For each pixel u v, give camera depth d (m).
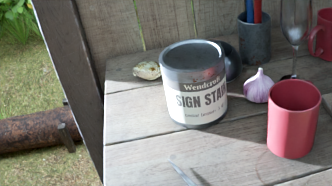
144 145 0.594
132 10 0.810
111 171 0.557
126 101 0.705
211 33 0.871
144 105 0.685
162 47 0.878
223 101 0.597
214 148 0.562
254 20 0.679
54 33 0.771
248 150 0.546
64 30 0.770
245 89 0.628
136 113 0.668
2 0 2.254
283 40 0.803
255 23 0.681
